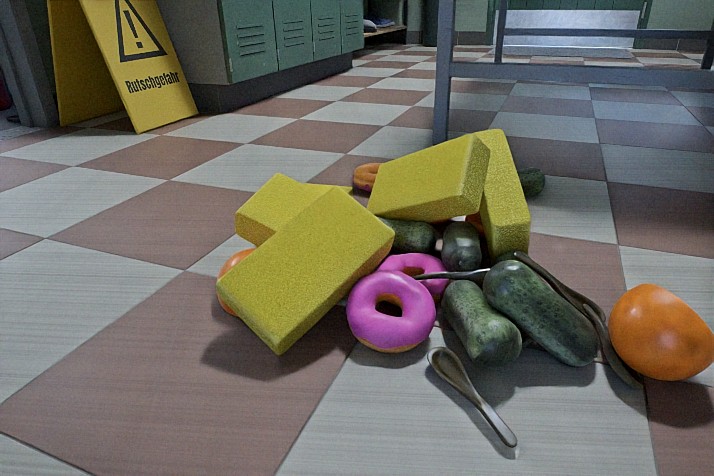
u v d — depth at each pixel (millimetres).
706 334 430
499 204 627
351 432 433
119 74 1356
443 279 602
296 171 1080
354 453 413
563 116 1514
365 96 1866
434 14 3448
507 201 628
